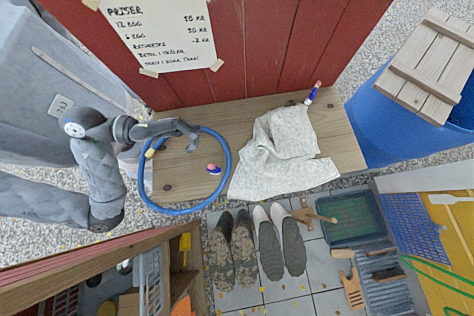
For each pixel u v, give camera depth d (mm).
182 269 1195
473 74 784
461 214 810
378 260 1269
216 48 360
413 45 670
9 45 337
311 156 475
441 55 655
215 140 515
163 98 486
